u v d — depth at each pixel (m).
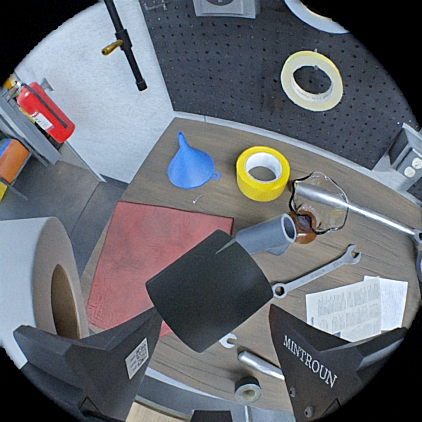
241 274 0.091
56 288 0.157
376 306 0.324
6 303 0.061
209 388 0.325
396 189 0.439
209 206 0.481
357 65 0.226
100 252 0.474
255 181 0.433
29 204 1.807
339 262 0.379
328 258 0.395
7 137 1.761
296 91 0.310
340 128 0.389
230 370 0.337
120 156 1.118
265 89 0.405
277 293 0.387
